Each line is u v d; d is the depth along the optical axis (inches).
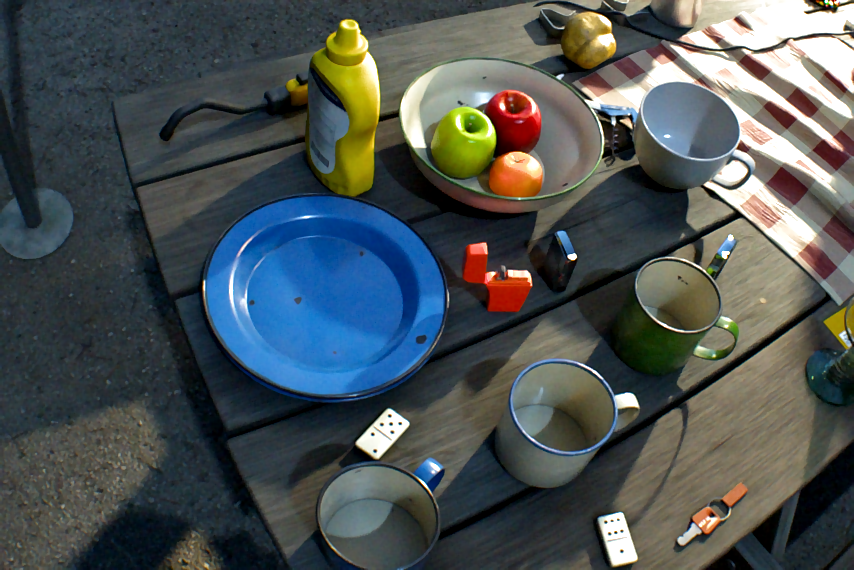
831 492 54.85
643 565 20.99
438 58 38.80
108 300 52.67
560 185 32.65
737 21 49.41
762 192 36.70
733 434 25.69
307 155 30.73
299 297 25.55
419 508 19.84
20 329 47.34
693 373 27.56
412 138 32.04
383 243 27.95
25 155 60.45
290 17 87.11
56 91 67.92
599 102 39.07
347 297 26.14
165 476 43.41
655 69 42.68
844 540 51.16
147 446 44.65
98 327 50.48
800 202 36.78
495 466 22.88
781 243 34.12
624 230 32.64
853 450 58.59
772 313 30.76
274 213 27.28
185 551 39.59
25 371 44.87
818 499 54.15
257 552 41.46
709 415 26.18
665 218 33.79
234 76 34.03
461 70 34.73
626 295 29.88
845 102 45.33
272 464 20.80
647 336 25.82
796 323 32.00
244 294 24.86
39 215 54.89
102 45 75.18
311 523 19.64
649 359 26.41
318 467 21.21
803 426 26.46
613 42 40.66
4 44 70.63
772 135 40.61
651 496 23.12
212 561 39.76
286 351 23.70
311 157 30.31
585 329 28.14
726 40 46.53
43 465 39.88
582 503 22.45
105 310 51.87
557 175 33.46
